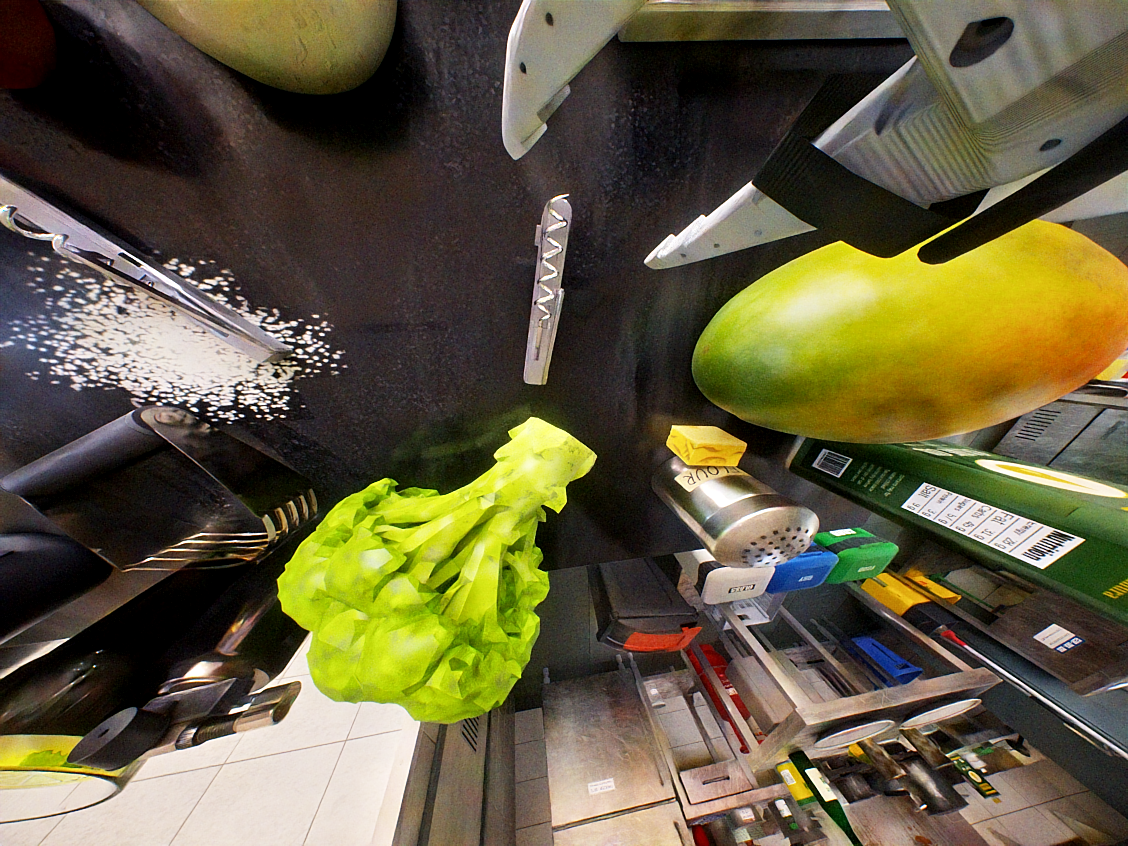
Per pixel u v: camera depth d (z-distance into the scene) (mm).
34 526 186
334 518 139
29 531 187
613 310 171
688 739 2140
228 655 133
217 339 149
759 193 62
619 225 150
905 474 176
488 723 1495
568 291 162
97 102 107
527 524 169
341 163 124
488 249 147
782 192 56
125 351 146
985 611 2020
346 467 197
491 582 133
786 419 133
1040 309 86
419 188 132
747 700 1356
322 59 95
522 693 2403
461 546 146
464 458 207
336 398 173
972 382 96
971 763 1806
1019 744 1703
